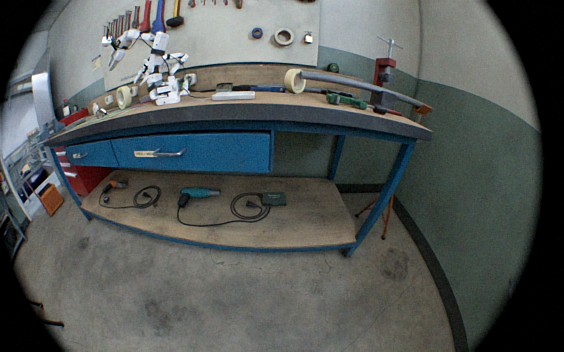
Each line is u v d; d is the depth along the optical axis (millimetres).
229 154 434
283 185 1190
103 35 508
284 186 1180
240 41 758
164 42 334
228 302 624
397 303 510
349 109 383
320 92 792
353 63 822
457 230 473
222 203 1000
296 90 647
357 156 1207
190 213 900
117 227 878
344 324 495
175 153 390
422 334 253
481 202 320
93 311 263
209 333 457
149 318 428
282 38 750
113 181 983
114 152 428
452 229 518
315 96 604
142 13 523
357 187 1388
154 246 837
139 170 1283
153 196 990
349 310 560
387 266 749
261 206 996
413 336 277
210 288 679
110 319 297
